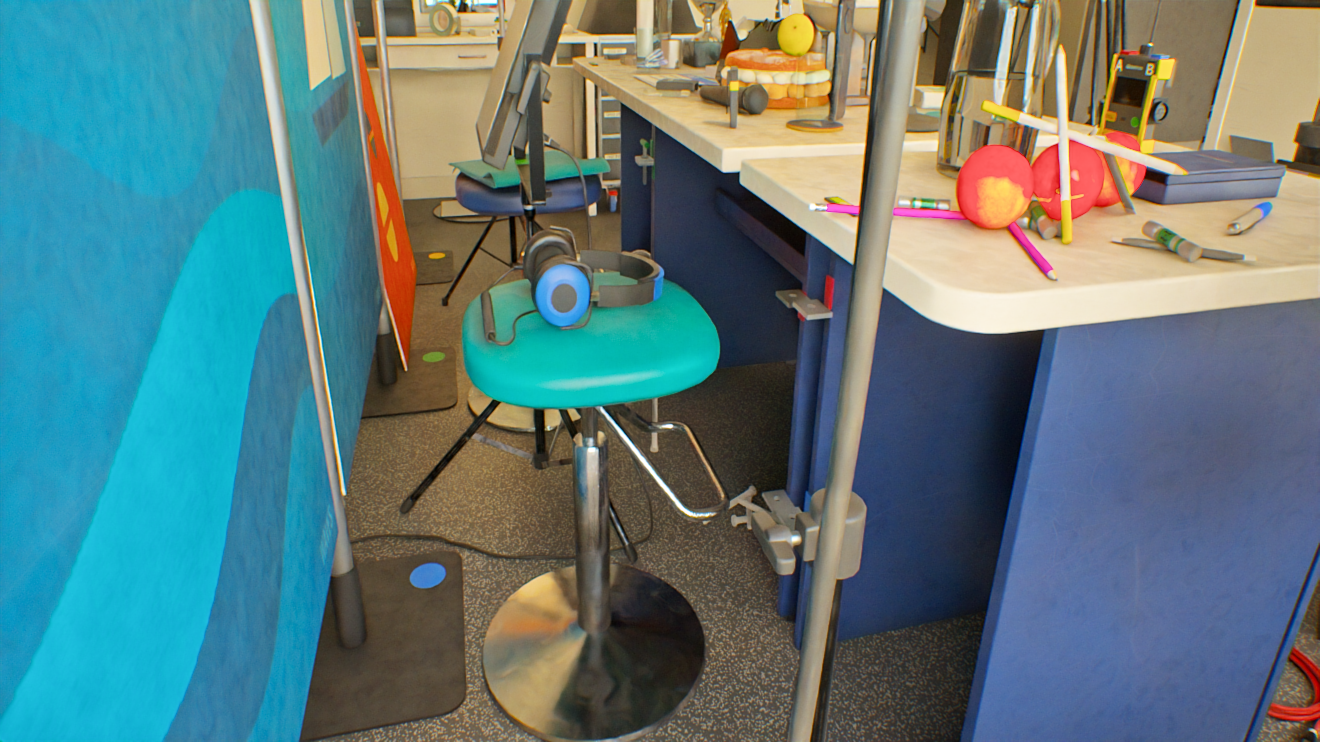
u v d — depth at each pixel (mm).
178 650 592
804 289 1213
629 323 1093
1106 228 763
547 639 1346
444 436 2010
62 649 437
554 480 1836
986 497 1337
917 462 1270
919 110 1452
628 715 1224
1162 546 829
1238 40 3877
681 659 1326
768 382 2295
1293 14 3632
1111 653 872
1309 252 701
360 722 1222
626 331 1067
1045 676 857
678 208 2142
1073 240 727
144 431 566
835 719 1241
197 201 721
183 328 659
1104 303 628
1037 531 773
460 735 1210
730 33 1602
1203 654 916
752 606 1468
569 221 3824
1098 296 624
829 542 218
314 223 1270
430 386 2243
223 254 784
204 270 724
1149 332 717
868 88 1520
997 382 1253
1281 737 1215
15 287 423
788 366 2392
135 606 528
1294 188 917
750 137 1177
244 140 897
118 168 561
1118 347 714
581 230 3687
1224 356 752
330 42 1600
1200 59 3919
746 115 1374
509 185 1808
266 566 838
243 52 925
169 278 638
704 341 1076
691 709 1257
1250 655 940
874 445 1236
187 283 678
